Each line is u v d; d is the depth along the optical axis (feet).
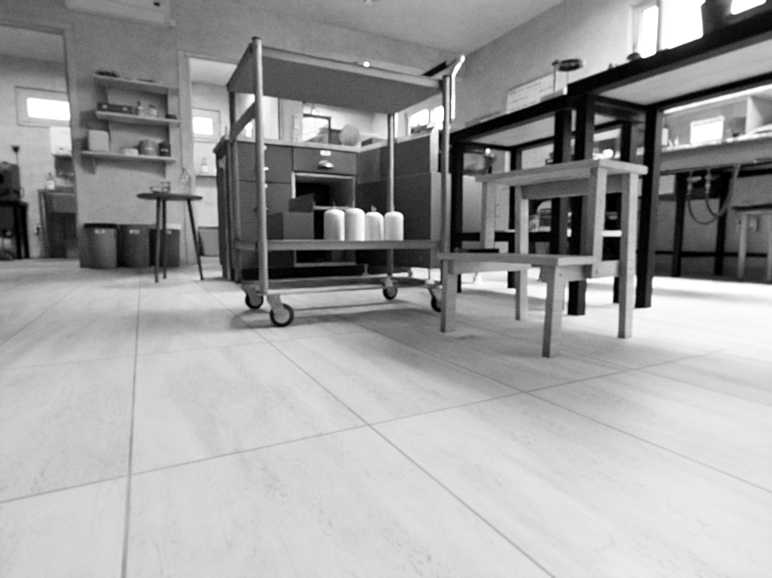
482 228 4.601
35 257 20.543
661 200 11.539
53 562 1.278
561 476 1.739
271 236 5.187
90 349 3.720
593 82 4.860
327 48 16.720
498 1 15.044
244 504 1.556
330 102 5.846
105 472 1.768
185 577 1.221
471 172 8.520
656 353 3.591
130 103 14.034
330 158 10.232
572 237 5.267
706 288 8.215
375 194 9.097
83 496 1.604
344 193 11.109
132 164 14.212
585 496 1.604
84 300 6.638
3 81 19.473
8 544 1.353
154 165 14.494
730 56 4.182
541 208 14.281
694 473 1.761
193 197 9.294
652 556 1.302
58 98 20.530
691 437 2.079
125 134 14.051
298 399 2.568
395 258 8.764
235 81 5.067
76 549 1.331
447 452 1.933
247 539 1.375
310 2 15.107
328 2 15.107
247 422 2.248
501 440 2.048
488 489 1.649
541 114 5.630
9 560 1.286
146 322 4.909
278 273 10.158
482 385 2.812
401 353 3.591
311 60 4.577
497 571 1.243
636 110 5.667
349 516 1.489
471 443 2.018
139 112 13.646
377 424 2.224
